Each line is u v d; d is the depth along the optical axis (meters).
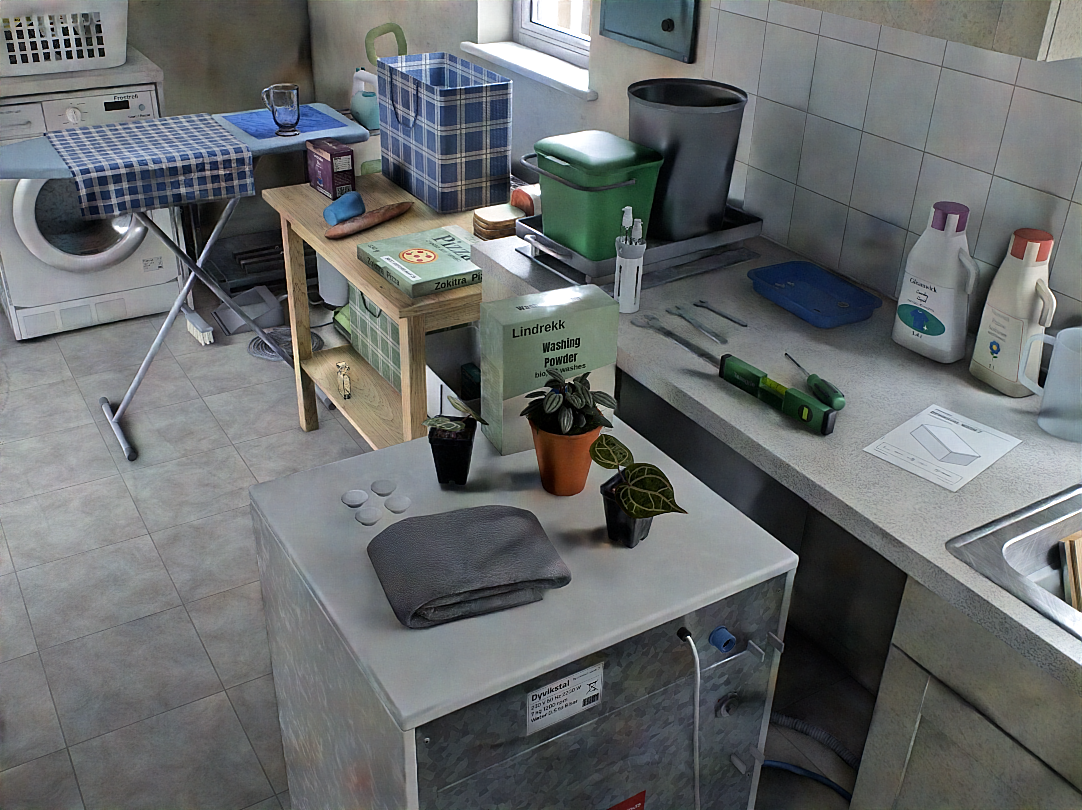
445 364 2.999
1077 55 1.417
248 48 4.330
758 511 2.362
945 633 1.402
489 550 1.383
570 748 1.380
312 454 3.222
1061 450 1.609
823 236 2.203
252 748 2.234
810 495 1.532
